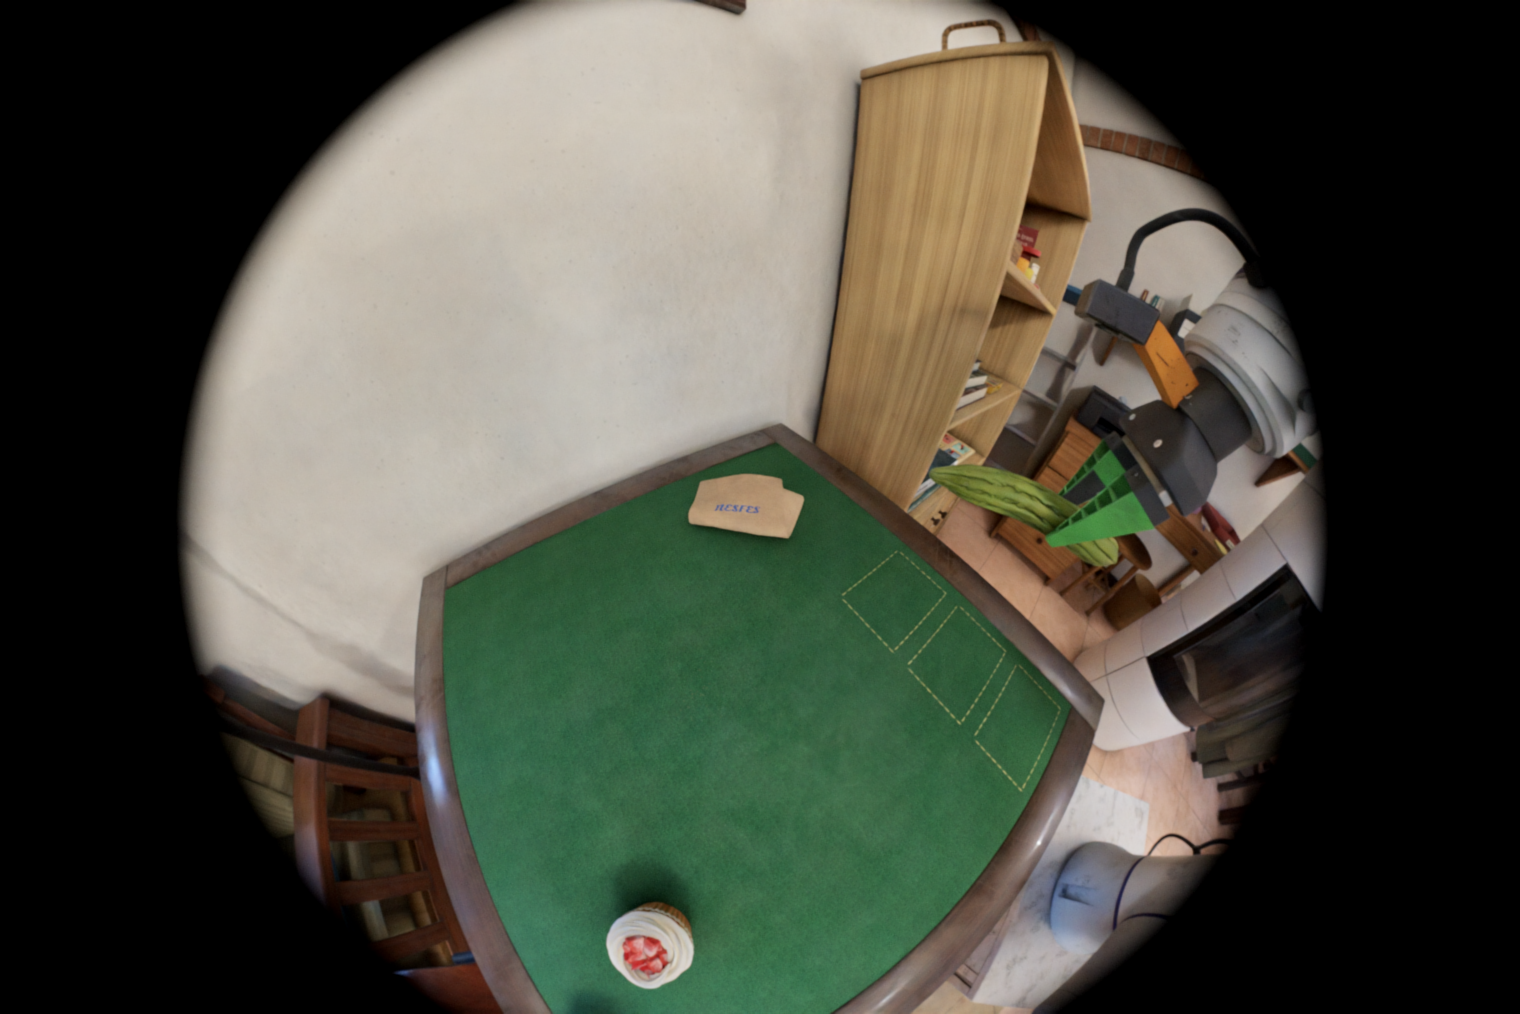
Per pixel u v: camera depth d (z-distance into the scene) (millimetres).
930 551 395
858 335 498
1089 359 854
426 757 169
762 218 328
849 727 246
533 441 372
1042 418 1219
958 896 117
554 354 317
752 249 361
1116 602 926
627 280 307
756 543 402
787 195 313
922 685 269
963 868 135
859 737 238
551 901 112
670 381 451
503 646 280
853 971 83
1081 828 186
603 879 138
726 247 340
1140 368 643
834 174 308
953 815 174
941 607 333
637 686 270
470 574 343
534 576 351
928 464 506
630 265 294
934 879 134
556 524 417
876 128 217
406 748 388
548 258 232
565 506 445
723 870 157
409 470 262
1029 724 220
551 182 169
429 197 101
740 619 327
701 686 274
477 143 91
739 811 194
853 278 435
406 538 300
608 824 175
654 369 421
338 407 151
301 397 107
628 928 94
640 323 359
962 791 188
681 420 514
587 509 441
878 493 478
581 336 323
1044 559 1105
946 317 346
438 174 90
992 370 788
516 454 366
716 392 517
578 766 208
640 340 377
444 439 279
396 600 325
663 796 199
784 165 272
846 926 116
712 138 208
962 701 252
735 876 153
